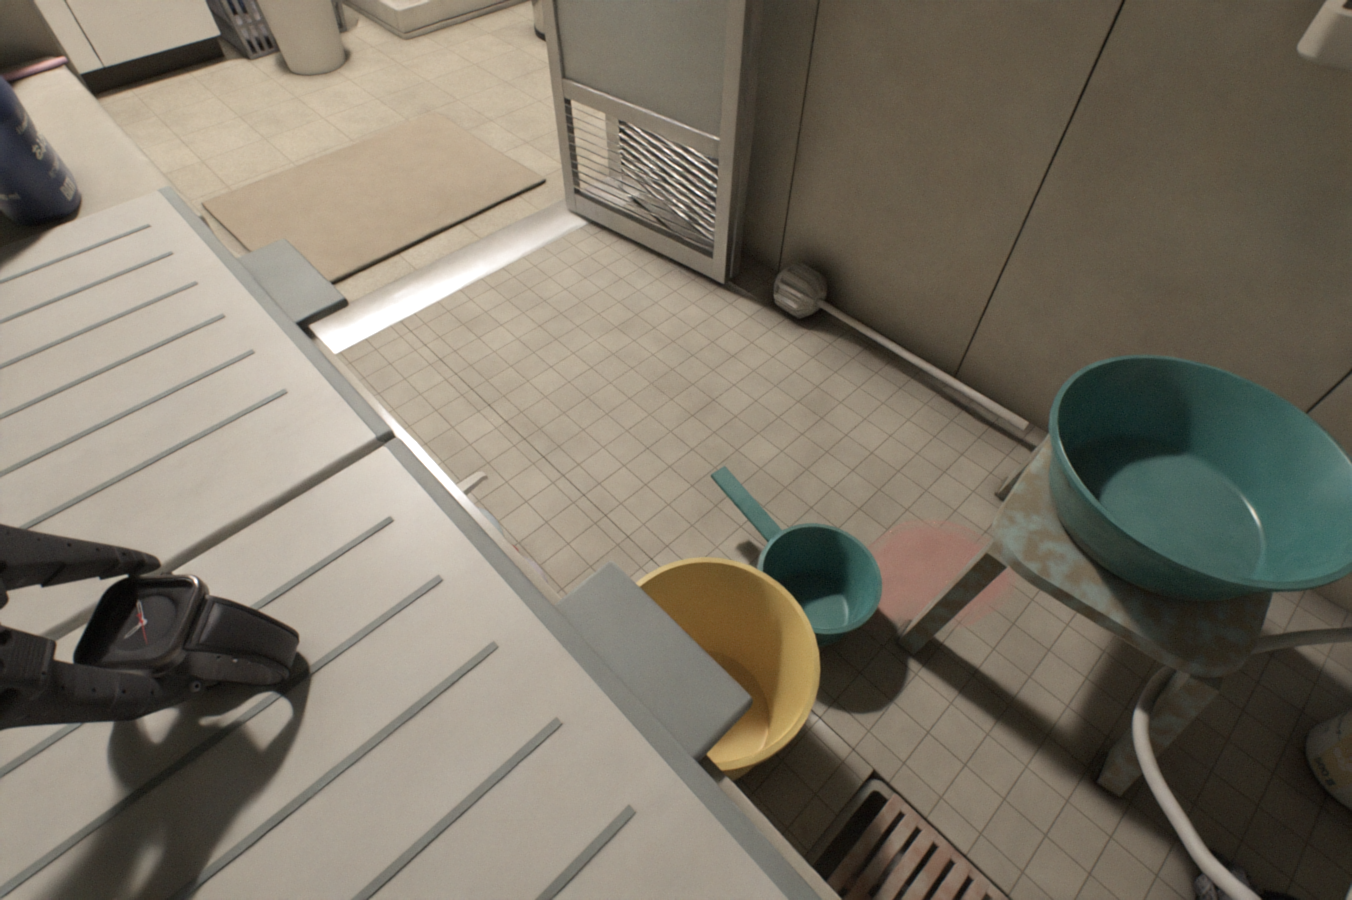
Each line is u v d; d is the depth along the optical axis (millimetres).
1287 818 791
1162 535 730
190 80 1941
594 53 1228
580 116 1819
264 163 1667
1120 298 947
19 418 421
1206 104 768
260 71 1978
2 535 256
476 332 1296
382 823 285
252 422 420
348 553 364
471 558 362
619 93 1248
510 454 1115
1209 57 745
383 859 277
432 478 394
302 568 358
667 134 1227
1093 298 973
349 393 435
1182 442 797
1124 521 741
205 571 357
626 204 1564
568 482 1081
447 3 2137
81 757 300
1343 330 787
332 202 1544
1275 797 805
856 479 1087
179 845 279
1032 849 770
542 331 1298
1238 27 716
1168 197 842
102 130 669
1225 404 760
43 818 285
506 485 1077
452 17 2172
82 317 479
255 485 391
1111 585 700
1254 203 784
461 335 1291
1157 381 777
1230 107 755
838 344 1279
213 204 1537
